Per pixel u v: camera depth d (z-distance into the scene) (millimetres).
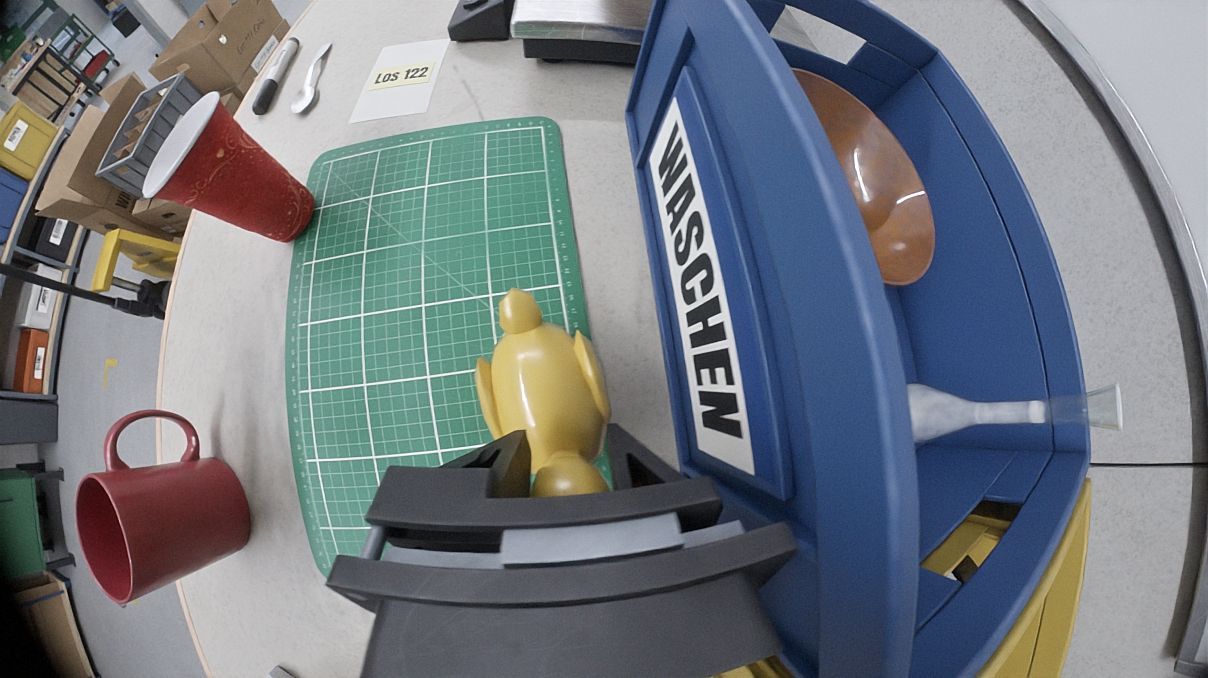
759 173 93
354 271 184
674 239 176
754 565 50
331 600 115
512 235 218
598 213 241
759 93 86
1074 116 110
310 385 155
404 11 267
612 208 245
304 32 229
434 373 181
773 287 104
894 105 250
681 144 153
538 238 222
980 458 169
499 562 53
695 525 69
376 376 171
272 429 140
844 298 66
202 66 464
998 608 53
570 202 239
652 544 56
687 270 162
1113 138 84
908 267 191
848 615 53
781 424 98
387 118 224
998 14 139
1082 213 121
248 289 157
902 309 279
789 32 308
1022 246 155
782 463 94
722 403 133
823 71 227
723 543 54
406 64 244
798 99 76
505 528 56
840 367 68
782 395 101
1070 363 118
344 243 186
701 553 52
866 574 52
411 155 217
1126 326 91
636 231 244
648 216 231
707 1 102
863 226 67
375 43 245
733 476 136
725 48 98
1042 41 113
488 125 239
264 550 109
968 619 57
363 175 203
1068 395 117
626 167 259
